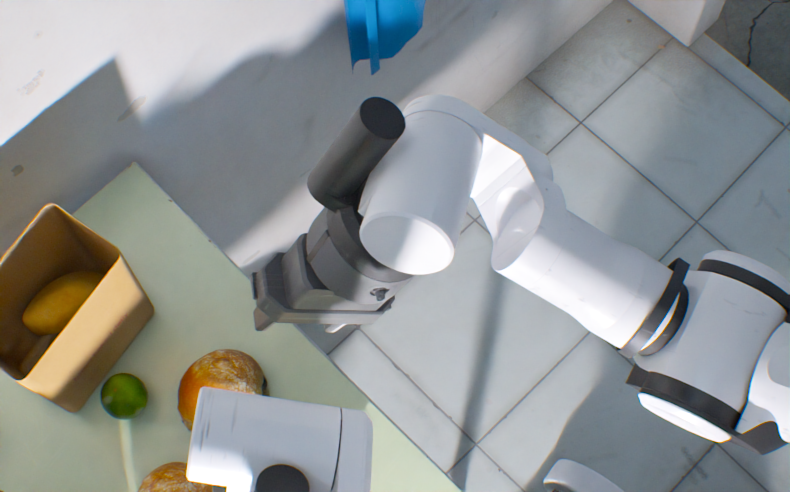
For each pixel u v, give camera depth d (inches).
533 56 81.41
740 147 79.94
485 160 28.50
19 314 42.16
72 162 46.06
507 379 73.35
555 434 71.58
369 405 42.98
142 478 42.10
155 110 48.21
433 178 26.01
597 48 84.18
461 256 77.30
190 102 50.00
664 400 27.70
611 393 72.55
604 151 80.30
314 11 52.52
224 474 25.27
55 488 42.05
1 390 43.89
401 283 29.84
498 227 29.42
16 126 41.23
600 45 84.29
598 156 80.14
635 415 71.81
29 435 43.02
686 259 76.35
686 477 69.82
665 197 78.48
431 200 25.62
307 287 30.83
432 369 73.91
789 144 79.88
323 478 25.44
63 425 43.15
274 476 24.33
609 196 78.72
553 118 81.67
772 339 27.46
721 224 77.36
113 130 46.77
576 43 84.46
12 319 41.87
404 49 63.46
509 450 71.29
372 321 33.89
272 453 25.19
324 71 57.93
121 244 46.46
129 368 44.07
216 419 25.18
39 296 41.67
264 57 52.15
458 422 72.27
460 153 26.88
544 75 83.32
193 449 24.94
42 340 44.62
